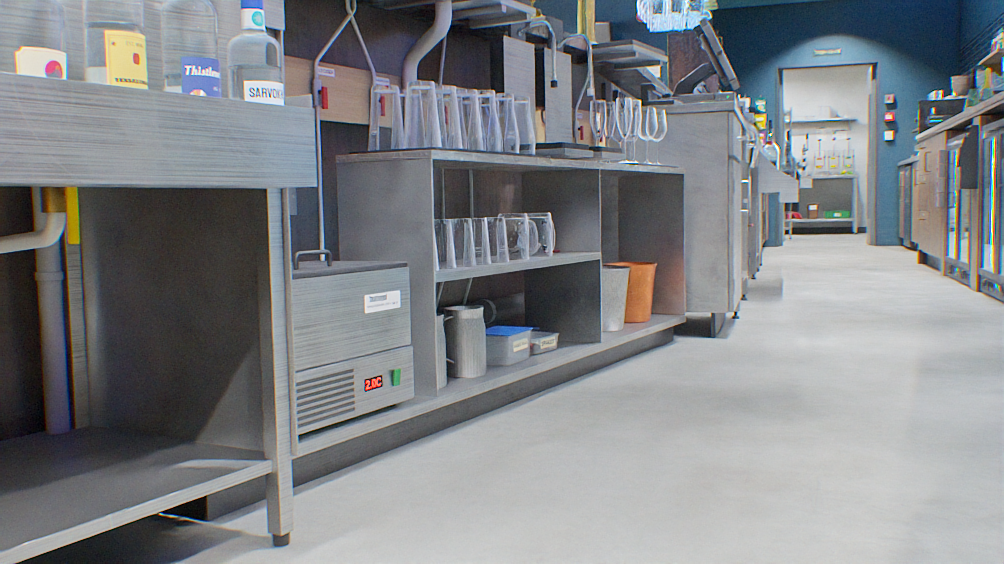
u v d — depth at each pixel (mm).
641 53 3267
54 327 1653
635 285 3352
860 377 2787
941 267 6398
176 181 1130
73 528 1171
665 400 2520
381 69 2540
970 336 3561
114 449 1554
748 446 2028
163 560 1433
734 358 3174
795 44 10596
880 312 4375
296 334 1732
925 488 1708
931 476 1781
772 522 1545
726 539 1471
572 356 2729
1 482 1374
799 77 14860
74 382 1703
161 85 1230
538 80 3052
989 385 2628
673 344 3519
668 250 3597
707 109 3539
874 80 10509
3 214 1627
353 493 1752
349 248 2219
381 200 2162
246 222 1499
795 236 13949
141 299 1638
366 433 1983
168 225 1590
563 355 2683
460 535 1515
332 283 1817
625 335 3073
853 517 1561
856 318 4173
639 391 2649
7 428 1642
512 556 1419
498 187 3096
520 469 1888
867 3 10344
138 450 1544
